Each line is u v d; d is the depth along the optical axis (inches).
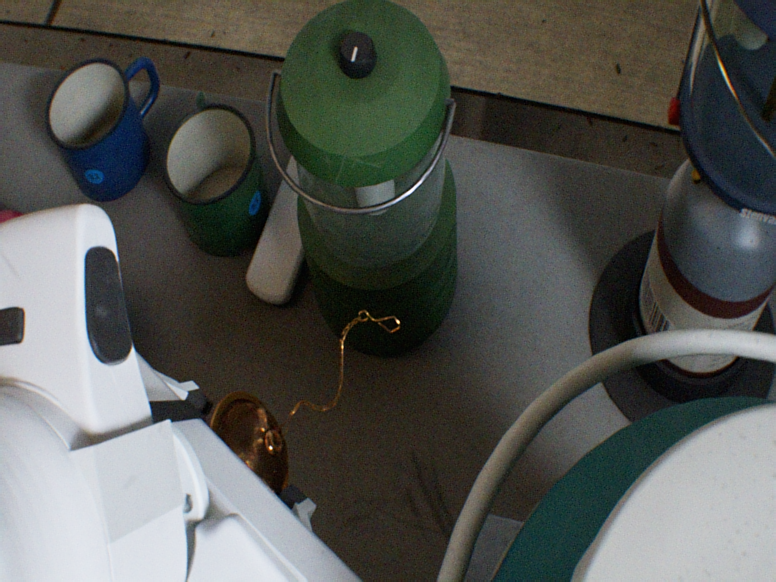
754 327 27.50
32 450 8.90
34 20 78.75
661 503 10.27
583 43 71.40
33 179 34.56
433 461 28.52
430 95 22.87
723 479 10.24
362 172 22.65
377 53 23.14
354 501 28.24
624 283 30.10
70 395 9.86
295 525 14.21
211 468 13.84
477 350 29.88
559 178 32.20
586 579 10.09
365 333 28.88
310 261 27.93
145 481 10.07
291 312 31.10
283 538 13.60
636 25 71.69
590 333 29.59
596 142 67.51
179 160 31.53
